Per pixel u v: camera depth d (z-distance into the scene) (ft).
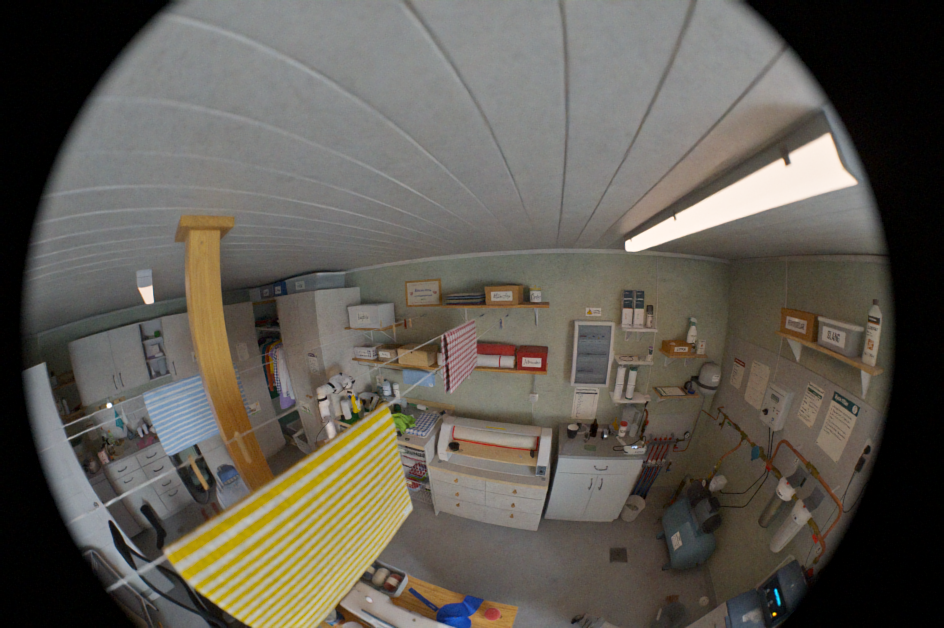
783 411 1.507
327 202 1.742
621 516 4.915
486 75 0.575
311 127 0.739
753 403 2.572
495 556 4.604
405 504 1.744
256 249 2.711
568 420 6.150
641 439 5.115
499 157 1.279
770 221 0.948
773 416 1.732
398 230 3.184
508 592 3.465
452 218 2.779
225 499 2.763
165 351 4.514
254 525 0.591
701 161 0.760
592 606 2.530
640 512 4.823
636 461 4.270
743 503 1.873
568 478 4.982
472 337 5.455
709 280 4.012
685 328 4.522
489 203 2.240
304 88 0.483
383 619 1.334
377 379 8.169
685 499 3.508
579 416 6.002
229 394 1.523
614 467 4.500
